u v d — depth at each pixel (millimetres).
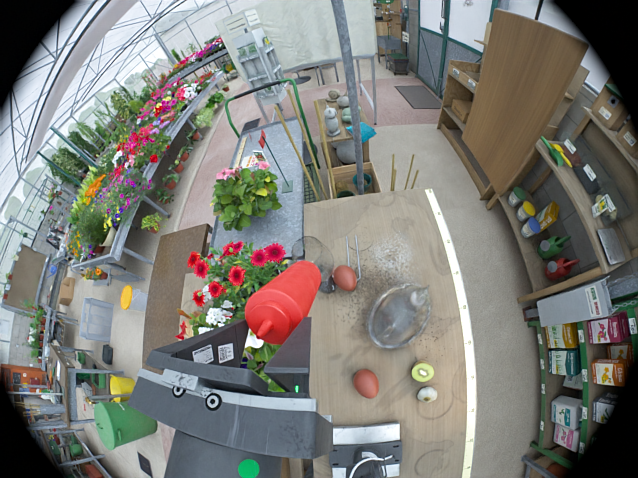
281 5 837
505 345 908
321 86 2799
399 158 1757
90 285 2351
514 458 463
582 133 410
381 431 343
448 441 289
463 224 1351
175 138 3499
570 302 472
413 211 583
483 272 1167
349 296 527
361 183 835
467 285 1170
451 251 504
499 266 1141
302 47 1211
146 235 2260
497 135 58
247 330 170
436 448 290
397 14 1790
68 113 2760
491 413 732
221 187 780
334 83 2768
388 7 1980
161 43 3592
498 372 848
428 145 1756
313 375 459
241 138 1346
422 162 1681
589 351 331
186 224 2078
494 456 548
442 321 438
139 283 1925
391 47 2341
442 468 252
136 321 1706
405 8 1527
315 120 2317
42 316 1397
